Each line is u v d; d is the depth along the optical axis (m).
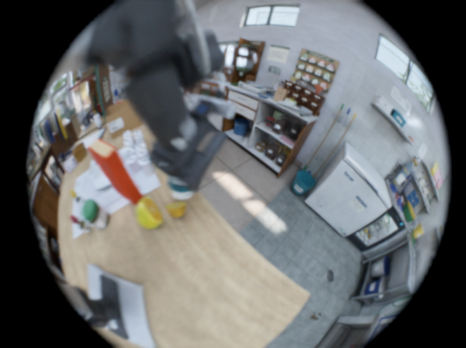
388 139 0.715
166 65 0.064
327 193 1.166
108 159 0.147
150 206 0.254
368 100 0.743
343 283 0.732
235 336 0.111
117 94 2.683
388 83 0.373
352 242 1.133
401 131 0.453
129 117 0.477
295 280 0.833
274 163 1.749
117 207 0.260
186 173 0.151
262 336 0.112
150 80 0.062
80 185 0.230
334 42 0.595
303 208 1.435
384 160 0.851
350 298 0.532
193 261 0.238
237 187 1.485
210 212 0.337
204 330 0.114
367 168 0.862
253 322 0.146
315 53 0.881
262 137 1.989
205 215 0.327
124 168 0.197
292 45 1.009
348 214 1.024
